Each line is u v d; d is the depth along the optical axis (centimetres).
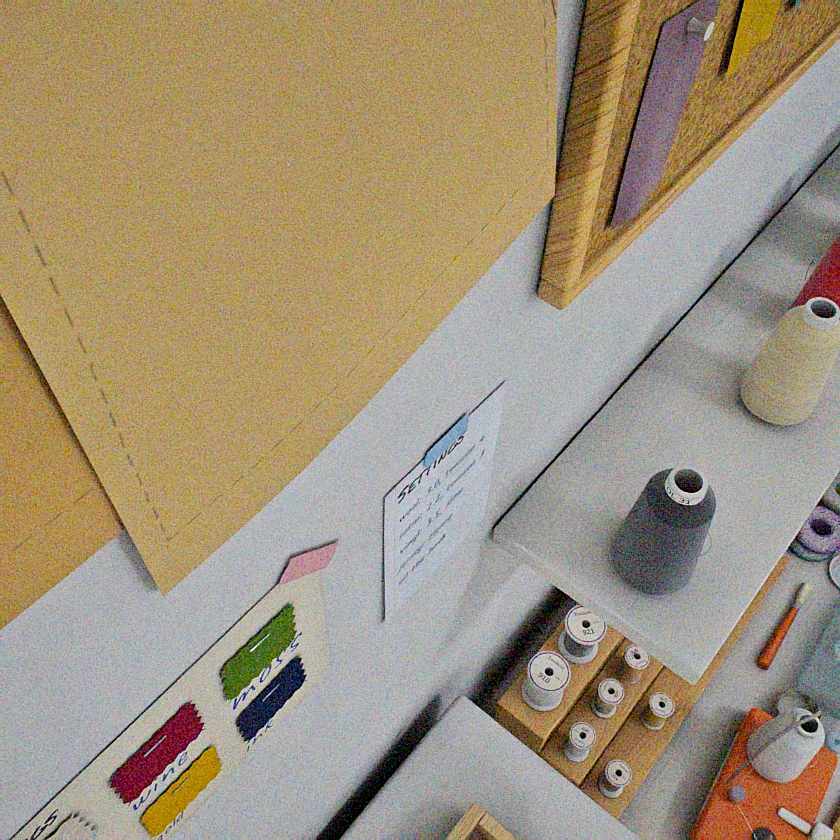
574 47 36.7
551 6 32.2
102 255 22.1
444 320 41.0
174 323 25.6
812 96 73.9
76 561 28.3
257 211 25.8
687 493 56.0
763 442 71.8
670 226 61.7
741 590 64.2
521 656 112.6
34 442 24.0
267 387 31.3
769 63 54.4
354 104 26.6
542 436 64.9
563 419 66.9
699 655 61.4
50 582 27.8
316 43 23.9
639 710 102.8
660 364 76.3
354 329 33.9
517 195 38.4
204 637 39.1
